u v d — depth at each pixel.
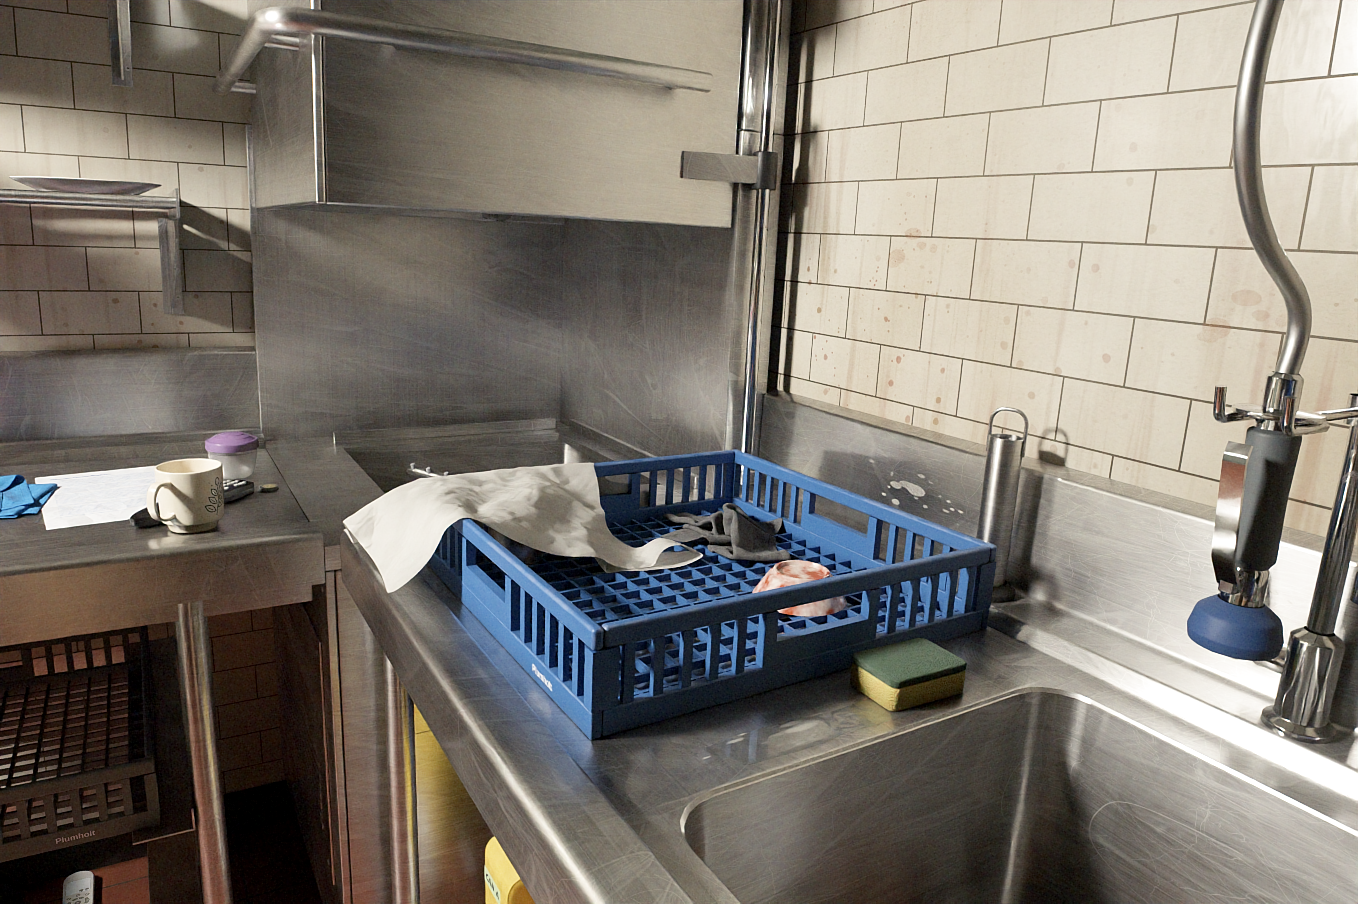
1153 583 0.919
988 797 0.869
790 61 1.397
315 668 1.287
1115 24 0.936
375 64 1.071
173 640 1.649
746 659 0.903
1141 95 0.919
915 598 0.929
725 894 0.571
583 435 1.889
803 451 1.397
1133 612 0.940
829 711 0.808
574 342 1.923
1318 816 0.682
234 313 1.664
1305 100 0.788
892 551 1.112
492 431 1.867
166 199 1.269
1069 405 1.023
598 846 0.581
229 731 1.823
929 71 1.160
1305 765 0.736
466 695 0.763
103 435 1.567
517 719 0.730
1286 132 0.804
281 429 1.716
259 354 1.667
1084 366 1.002
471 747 0.724
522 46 1.095
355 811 1.258
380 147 1.095
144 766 1.157
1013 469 1.009
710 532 1.233
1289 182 0.805
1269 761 0.754
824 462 1.356
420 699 0.859
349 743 1.232
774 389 1.498
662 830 0.631
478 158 1.160
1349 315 0.772
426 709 0.842
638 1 1.227
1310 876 0.686
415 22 1.084
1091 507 0.975
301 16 0.964
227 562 1.097
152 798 1.170
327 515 1.282
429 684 0.824
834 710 0.810
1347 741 0.752
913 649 0.870
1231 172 0.849
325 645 1.214
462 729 0.743
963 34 1.108
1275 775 0.733
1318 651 0.739
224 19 1.552
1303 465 0.814
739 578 1.123
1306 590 0.793
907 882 0.826
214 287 1.637
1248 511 0.636
